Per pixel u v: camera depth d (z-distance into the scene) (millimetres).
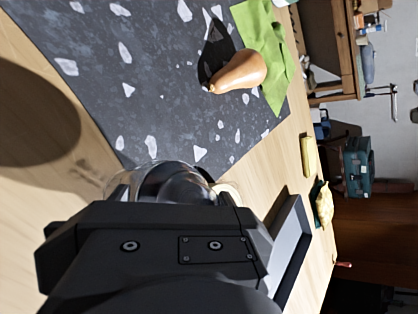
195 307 58
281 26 549
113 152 231
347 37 1564
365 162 2083
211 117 364
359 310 3753
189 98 322
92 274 77
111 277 78
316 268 851
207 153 359
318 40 2126
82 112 205
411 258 2448
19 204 173
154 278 76
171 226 114
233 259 107
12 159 170
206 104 353
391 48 1937
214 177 374
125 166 242
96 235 94
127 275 79
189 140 326
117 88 231
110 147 228
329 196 861
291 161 642
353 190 2306
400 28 1826
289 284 589
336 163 2845
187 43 312
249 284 99
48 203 186
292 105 642
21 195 174
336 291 3651
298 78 677
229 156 408
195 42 325
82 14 205
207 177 360
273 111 543
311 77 2195
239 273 99
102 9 218
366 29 1811
